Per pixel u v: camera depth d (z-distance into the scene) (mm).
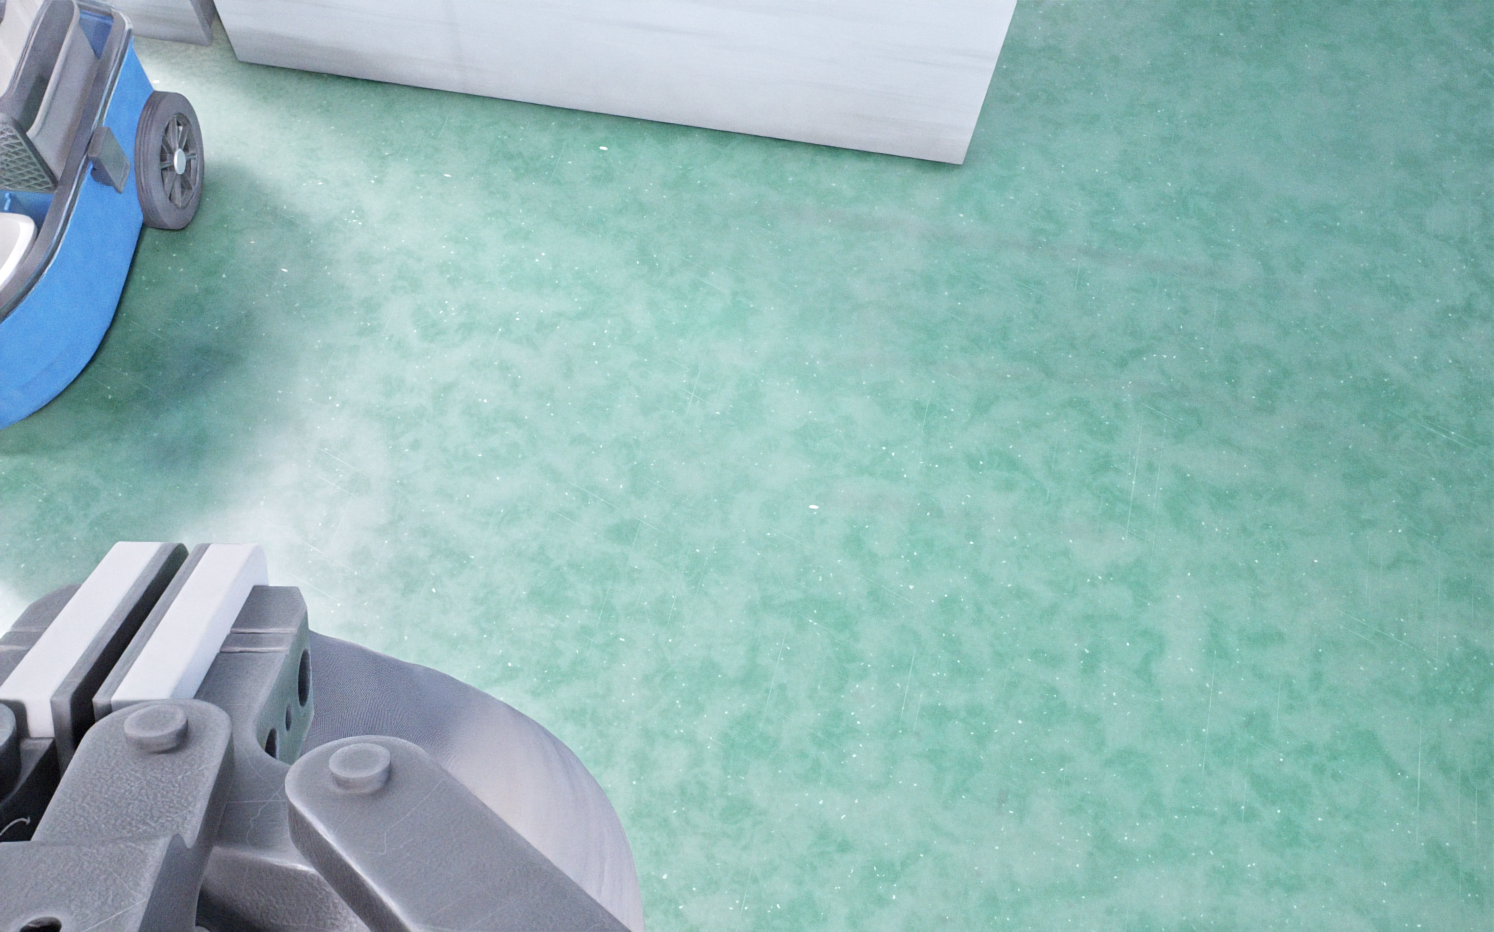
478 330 1635
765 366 1638
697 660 1474
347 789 108
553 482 1554
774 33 1602
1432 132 1865
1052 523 1572
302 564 1493
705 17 1593
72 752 121
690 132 1784
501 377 1609
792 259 1708
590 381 1614
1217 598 1544
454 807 107
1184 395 1658
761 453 1587
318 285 1648
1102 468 1607
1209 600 1543
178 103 1590
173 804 105
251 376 1588
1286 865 1419
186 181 1645
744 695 1460
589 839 327
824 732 1448
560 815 295
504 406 1593
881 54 1611
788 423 1607
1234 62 1897
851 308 1682
